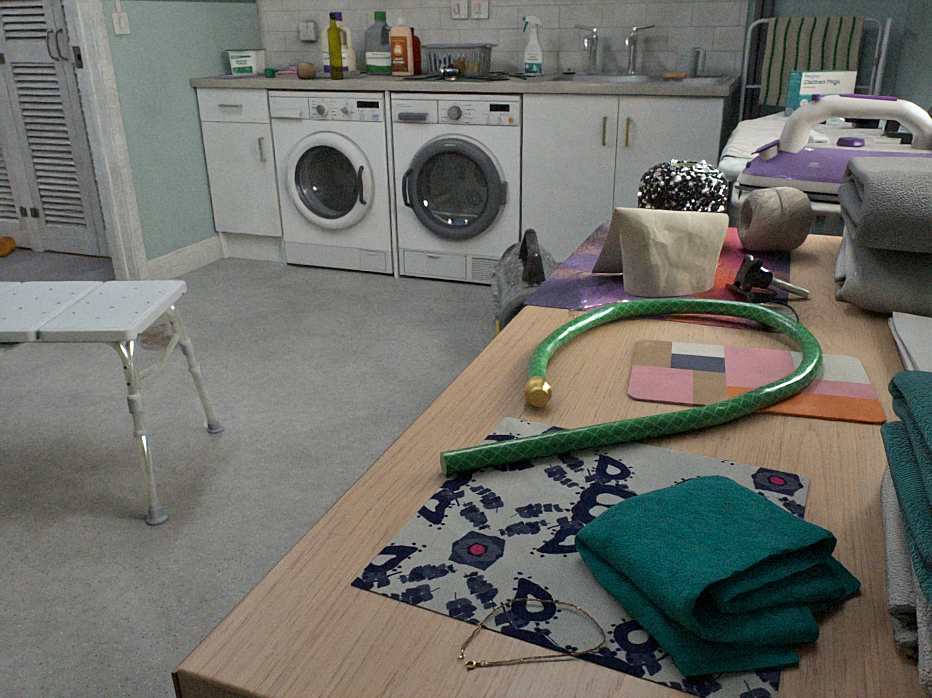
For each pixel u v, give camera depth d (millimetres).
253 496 2088
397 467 564
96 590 1749
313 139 3686
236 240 4185
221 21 4006
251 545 1892
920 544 368
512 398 664
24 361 2954
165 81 3704
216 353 2999
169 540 1915
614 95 3173
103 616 1672
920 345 714
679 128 3129
